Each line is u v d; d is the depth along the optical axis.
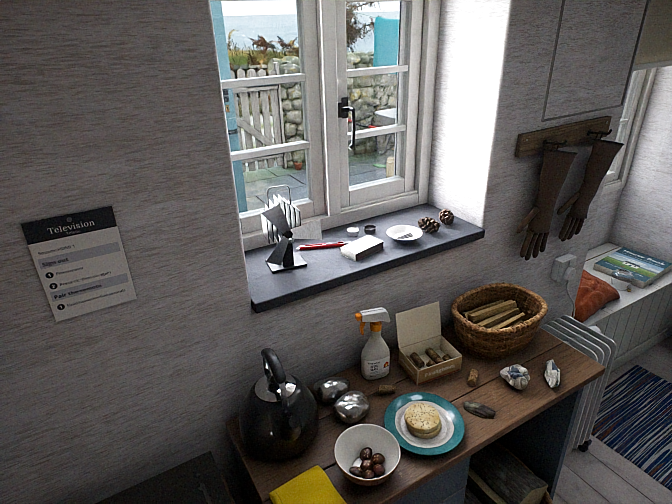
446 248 1.400
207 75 0.877
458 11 1.341
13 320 0.868
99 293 0.925
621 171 2.616
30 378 0.925
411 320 1.361
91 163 0.834
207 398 1.170
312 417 1.104
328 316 1.277
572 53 1.377
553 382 1.266
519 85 1.315
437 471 1.071
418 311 1.365
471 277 1.545
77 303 0.911
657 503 1.818
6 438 0.947
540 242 1.542
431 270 1.427
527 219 1.470
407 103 1.497
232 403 1.219
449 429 1.151
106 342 0.977
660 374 2.442
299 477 1.036
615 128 1.642
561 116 1.371
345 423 1.190
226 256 1.044
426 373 1.296
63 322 0.916
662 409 2.225
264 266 1.284
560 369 1.348
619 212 2.730
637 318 2.385
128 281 0.946
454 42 1.382
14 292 0.851
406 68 1.447
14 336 0.880
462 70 1.383
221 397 1.192
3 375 0.897
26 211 0.811
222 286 1.069
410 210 1.618
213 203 0.980
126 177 0.873
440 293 1.493
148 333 1.018
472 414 1.207
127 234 0.914
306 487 1.013
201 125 0.906
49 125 0.780
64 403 0.981
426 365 1.374
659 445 2.046
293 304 1.197
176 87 0.857
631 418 2.181
